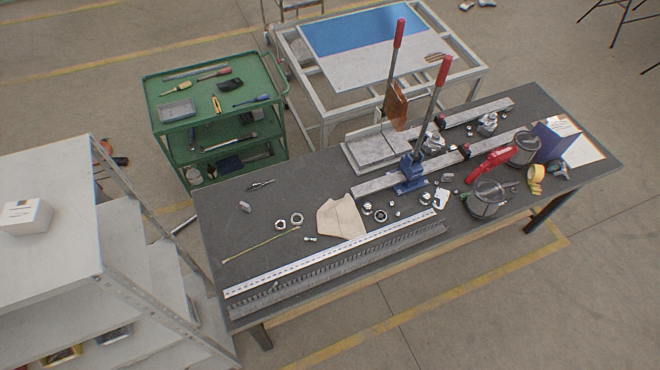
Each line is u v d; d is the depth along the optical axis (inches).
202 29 151.51
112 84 132.13
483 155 74.92
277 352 84.37
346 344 85.65
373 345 85.69
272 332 86.74
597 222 105.39
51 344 37.68
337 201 67.67
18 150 114.69
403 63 93.80
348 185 70.04
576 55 147.85
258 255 61.76
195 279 71.53
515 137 69.52
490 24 158.39
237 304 57.19
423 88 90.46
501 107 79.97
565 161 74.41
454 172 72.35
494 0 168.98
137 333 51.23
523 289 93.97
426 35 100.62
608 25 159.97
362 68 92.34
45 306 39.75
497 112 81.84
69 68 136.25
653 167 117.01
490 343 86.57
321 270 60.57
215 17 156.40
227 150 92.83
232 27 152.78
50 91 129.38
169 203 105.46
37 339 37.91
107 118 123.00
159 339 50.87
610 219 106.05
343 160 73.34
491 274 95.96
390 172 71.30
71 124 121.14
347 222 65.27
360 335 86.82
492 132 78.48
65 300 40.15
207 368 78.02
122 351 49.92
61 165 35.81
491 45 150.21
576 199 109.58
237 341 85.47
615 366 84.51
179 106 84.87
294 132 121.58
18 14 154.01
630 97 134.86
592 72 142.22
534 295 93.18
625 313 91.25
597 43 152.60
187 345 64.93
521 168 73.30
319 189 69.38
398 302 91.36
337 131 122.28
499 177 71.94
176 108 84.50
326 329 87.40
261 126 98.63
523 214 97.32
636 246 101.49
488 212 63.64
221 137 96.16
